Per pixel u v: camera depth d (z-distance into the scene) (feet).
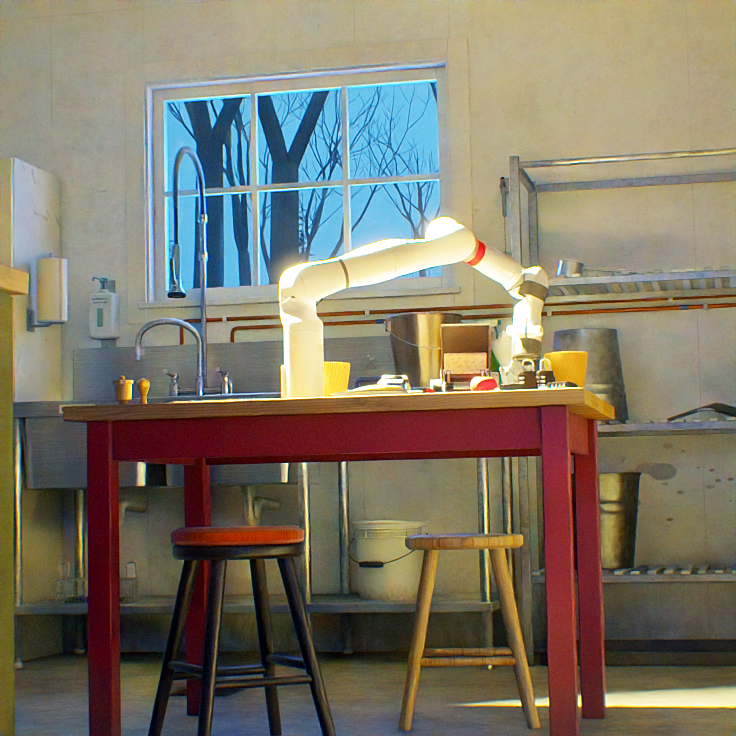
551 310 19.720
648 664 17.537
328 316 20.336
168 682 12.375
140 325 20.882
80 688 16.507
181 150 19.927
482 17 20.180
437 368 18.361
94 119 21.234
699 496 19.169
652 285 19.473
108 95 21.215
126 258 20.992
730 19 19.500
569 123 19.840
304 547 18.080
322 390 12.827
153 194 21.153
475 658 13.077
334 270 12.878
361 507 20.062
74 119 21.297
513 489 19.662
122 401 12.345
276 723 12.814
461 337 12.693
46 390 20.559
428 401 11.608
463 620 19.679
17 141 21.455
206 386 20.442
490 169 20.016
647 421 17.664
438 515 19.842
